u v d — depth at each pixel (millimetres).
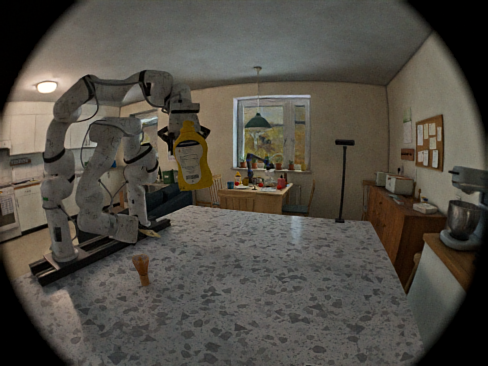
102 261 758
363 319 462
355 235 1070
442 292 531
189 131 585
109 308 494
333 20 1339
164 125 4294
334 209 3398
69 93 501
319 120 3265
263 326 491
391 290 560
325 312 524
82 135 3800
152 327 458
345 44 1745
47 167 562
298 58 2331
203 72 2941
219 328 483
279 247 982
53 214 589
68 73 1968
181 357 372
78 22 1017
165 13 1287
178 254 897
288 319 513
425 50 1183
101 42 1504
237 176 3252
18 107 2166
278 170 3588
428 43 1077
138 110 4504
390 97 2621
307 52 2118
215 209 1612
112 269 713
